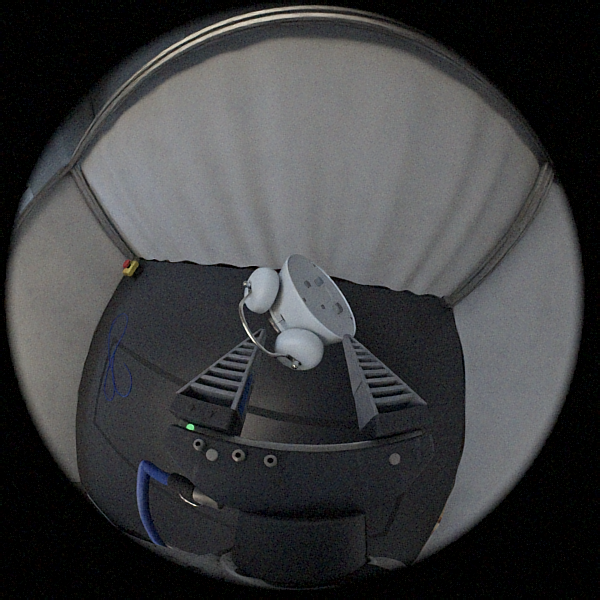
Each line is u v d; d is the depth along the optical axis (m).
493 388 0.173
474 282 0.296
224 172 0.265
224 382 0.088
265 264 0.483
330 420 0.288
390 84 0.082
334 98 0.130
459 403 0.255
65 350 0.199
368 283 0.464
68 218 0.174
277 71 0.096
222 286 0.475
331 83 0.109
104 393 0.255
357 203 0.279
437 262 0.331
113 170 0.199
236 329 0.402
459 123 0.078
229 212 0.350
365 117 0.144
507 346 0.169
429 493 0.127
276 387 0.329
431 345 0.358
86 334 0.325
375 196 0.254
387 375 0.101
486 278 0.271
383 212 0.274
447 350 0.344
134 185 0.266
